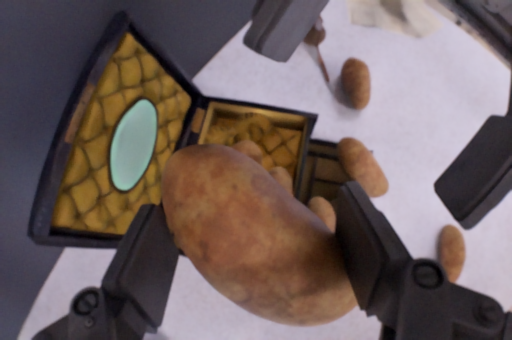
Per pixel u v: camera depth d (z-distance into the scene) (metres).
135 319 0.061
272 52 0.075
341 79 0.436
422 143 0.411
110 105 0.207
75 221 0.185
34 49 0.185
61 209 0.167
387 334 0.055
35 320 0.361
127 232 0.074
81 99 0.171
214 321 0.357
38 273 0.355
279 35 0.070
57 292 0.380
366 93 0.398
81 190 0.186
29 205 0.281
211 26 0.420
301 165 0.317
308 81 0.461
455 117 0.419
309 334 0.340
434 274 0.050
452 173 0.072
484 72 0.445
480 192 0.051
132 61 0.222
